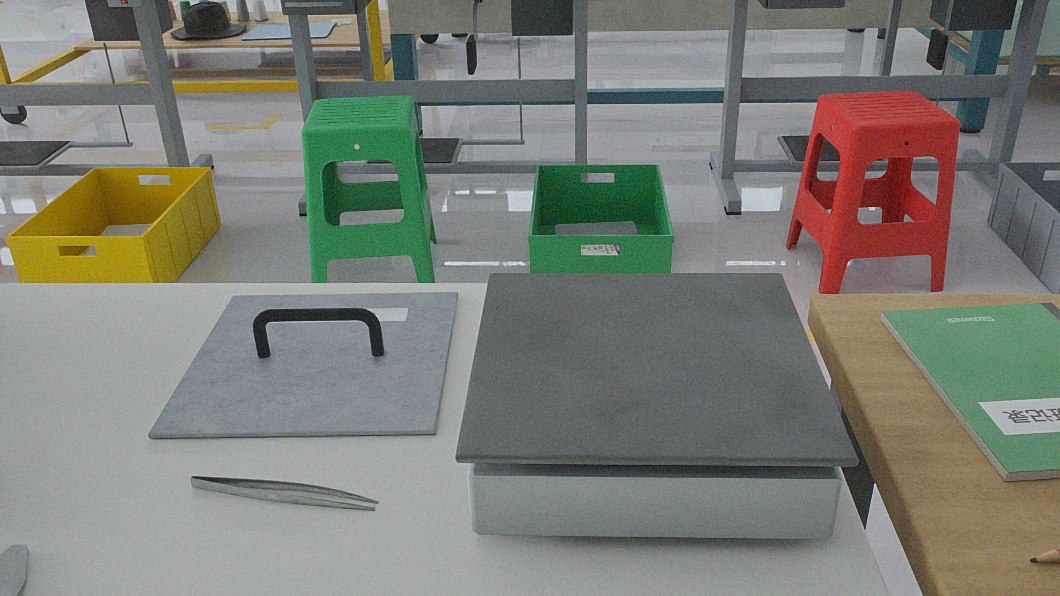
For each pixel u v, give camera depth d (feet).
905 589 5.076
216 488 1.940
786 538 1.737
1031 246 8.272
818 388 1.824
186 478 1.988
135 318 2.604
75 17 18.828
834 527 1.816
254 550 1.795
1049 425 2.043
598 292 2.189
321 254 7.983
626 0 10.933
